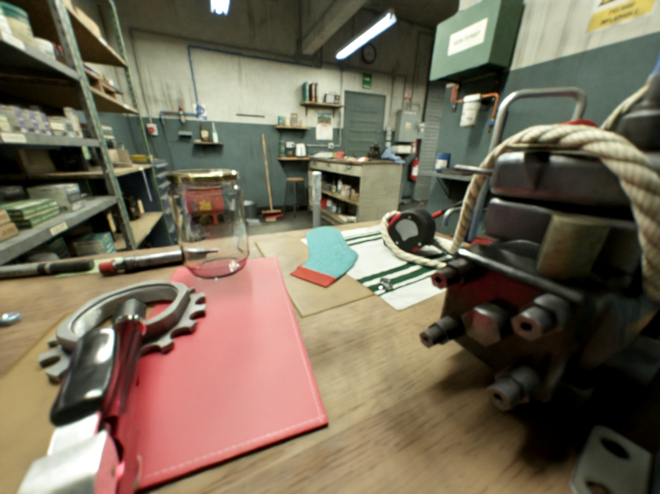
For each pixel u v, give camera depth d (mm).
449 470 135
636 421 161
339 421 159
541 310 123
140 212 2121
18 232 661
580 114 736
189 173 272
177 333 225
